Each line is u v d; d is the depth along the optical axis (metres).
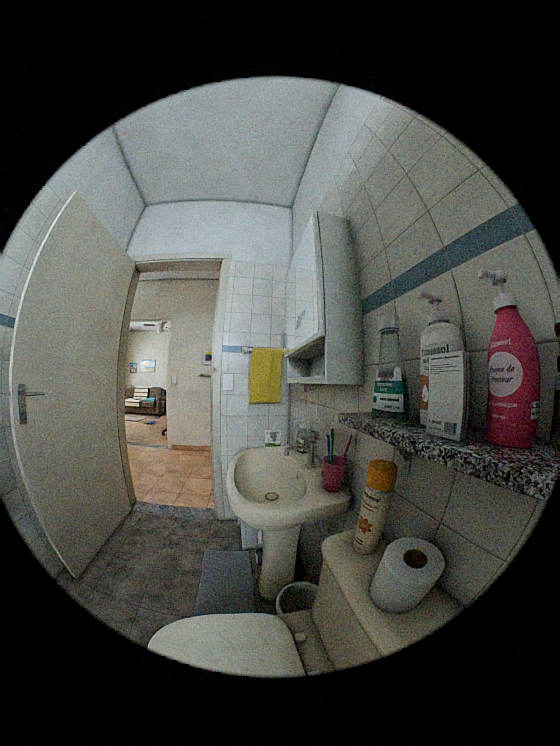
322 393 0.731
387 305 0.363
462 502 0.156
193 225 1.150
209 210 1.175
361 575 0.197
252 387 1.147
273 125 0.509
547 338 0.059
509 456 0.068
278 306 1.258
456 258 0.176
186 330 2.533
